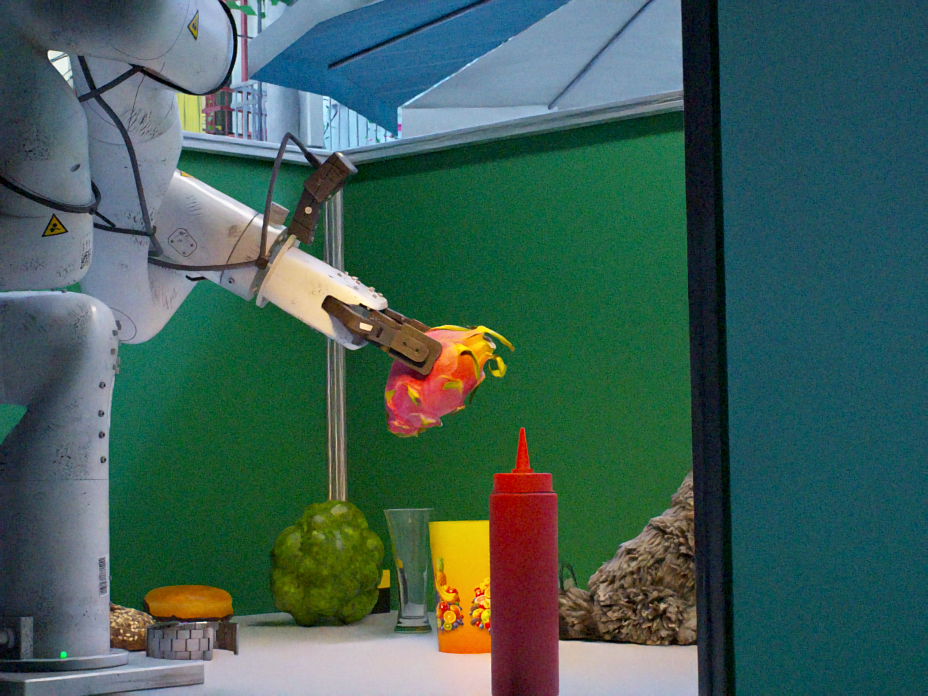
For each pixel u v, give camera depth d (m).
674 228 2.364
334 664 1.898
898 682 1.248
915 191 1.295
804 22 1.215
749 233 1.163
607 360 2.425
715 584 1.140
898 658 1.250
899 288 1.275
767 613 1.155
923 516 1.280
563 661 1.885
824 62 1.228
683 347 2.349
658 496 2.366
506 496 1.581
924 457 1.284
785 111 1.196
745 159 1.164
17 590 1.696
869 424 1.241
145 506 2.505
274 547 2.393
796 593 1.176
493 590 1.587
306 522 2.390
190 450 2.560
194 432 2.566
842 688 1.204
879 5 1.277
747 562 1.144
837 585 1.207
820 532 1.197
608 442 2.420
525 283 2.518
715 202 1.149
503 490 1.587
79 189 1.658
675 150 2.366
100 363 1.720
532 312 2.509
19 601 1.695
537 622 1.572
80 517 1.707
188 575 2.546
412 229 2.656
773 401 1.171
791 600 1.172
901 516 1.261
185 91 1.725
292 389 2.688
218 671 1.849
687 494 2.060
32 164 1.623
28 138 1.612
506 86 5.288
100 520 1.725
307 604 2.369
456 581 1.986
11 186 1.631
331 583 2.366
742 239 1.158
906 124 1.292
